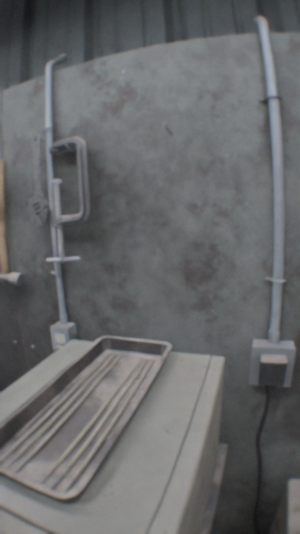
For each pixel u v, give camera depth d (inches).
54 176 31.40
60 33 36.22
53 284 34.28
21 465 12.78
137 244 29.85
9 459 13.31
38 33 37.29
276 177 23.52
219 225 26.89
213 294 28.37
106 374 22.49
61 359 25.16
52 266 33.80
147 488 11.99
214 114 24.88
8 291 37.08
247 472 31.24
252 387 28.91
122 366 23.65
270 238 25.61
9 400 18.92
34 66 38.66
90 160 29.66
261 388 28.61
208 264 27.95
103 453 12.81
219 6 28.91
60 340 33.49
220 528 34.86
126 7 32.47
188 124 25.83
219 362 23.55
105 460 13.88
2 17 38.63
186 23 30.87
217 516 34.42
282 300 26.30
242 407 29.72
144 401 19.10
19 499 10.87
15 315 37.51
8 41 39.23
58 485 11.92
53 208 31.33
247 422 29.88
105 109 28.01
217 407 21.17
